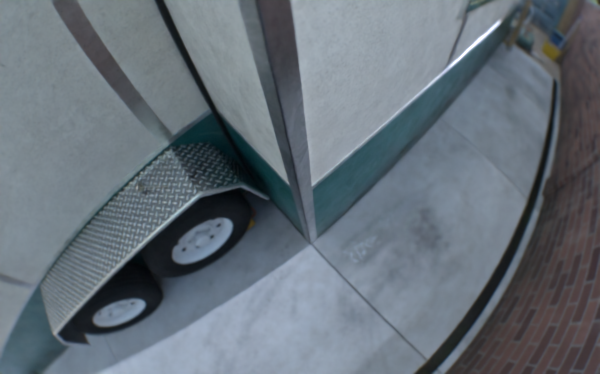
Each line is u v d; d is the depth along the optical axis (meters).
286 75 0.337
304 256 1.426
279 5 0.236
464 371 0.838
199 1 0.328
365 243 1.422
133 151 0.804
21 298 0.567
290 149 0.500
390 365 1.068
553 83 1.991
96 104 0.567
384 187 1.571
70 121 0.520
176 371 1.120
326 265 1.389
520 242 1.251
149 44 0.576
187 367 1.137
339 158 0.752
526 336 0.626
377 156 1.086
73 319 0.716
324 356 1.144
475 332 1.056
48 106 0.423
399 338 1.139
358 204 1.538
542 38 2.680
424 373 1.003
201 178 0.878
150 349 1.187
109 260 0.724
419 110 1.083
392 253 1.375
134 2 0.438
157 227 0.770
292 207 1.040
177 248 1.142
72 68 0.425
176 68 0.711
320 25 0.307
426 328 1.138
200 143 1.043
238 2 0.241
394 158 1.451
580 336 0.284
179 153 0.924
